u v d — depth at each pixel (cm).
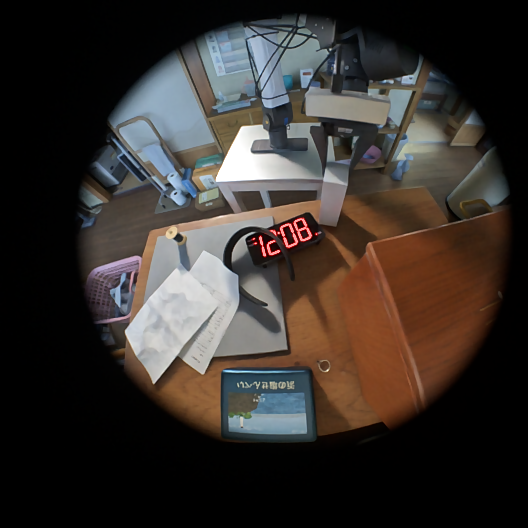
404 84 95.3
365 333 18.7
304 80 109.9
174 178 149.6
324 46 18.4
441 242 13.9
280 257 32.7
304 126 62.4
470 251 13.2
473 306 10.9
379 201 42.0
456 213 133.8
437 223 37.7
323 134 21.9
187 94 112.7
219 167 148.5
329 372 25.2
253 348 27.5
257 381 21.4
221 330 29.1
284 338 28.1
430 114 240.4
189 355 26.9
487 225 14.3
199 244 38.7
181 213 158.8
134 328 29.5
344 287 25.1
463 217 129.8
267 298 31.8
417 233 14.6
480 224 14.5
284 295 32.3
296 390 20.6
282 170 49.8
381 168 171.7
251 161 53.1
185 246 38.7
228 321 29.9
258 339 28.2
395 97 135.9
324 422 21.3
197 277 34.6
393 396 12.5
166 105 115.1
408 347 10.3
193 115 128.5
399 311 11.5
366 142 21.6
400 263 13.3
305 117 111.7
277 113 42.6
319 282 33.1
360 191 156.8
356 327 22.0
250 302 31.6
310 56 104.2
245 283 33.5
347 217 40.2
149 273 35.6
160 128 129.9
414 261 13.3
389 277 12.8
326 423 21.2
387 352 13.4
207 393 24.1
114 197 185.9
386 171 164.1
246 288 33.0
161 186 171.7
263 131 62.5
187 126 135.4
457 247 13.5
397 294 12.1
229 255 35.1
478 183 105.7
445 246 13.7
